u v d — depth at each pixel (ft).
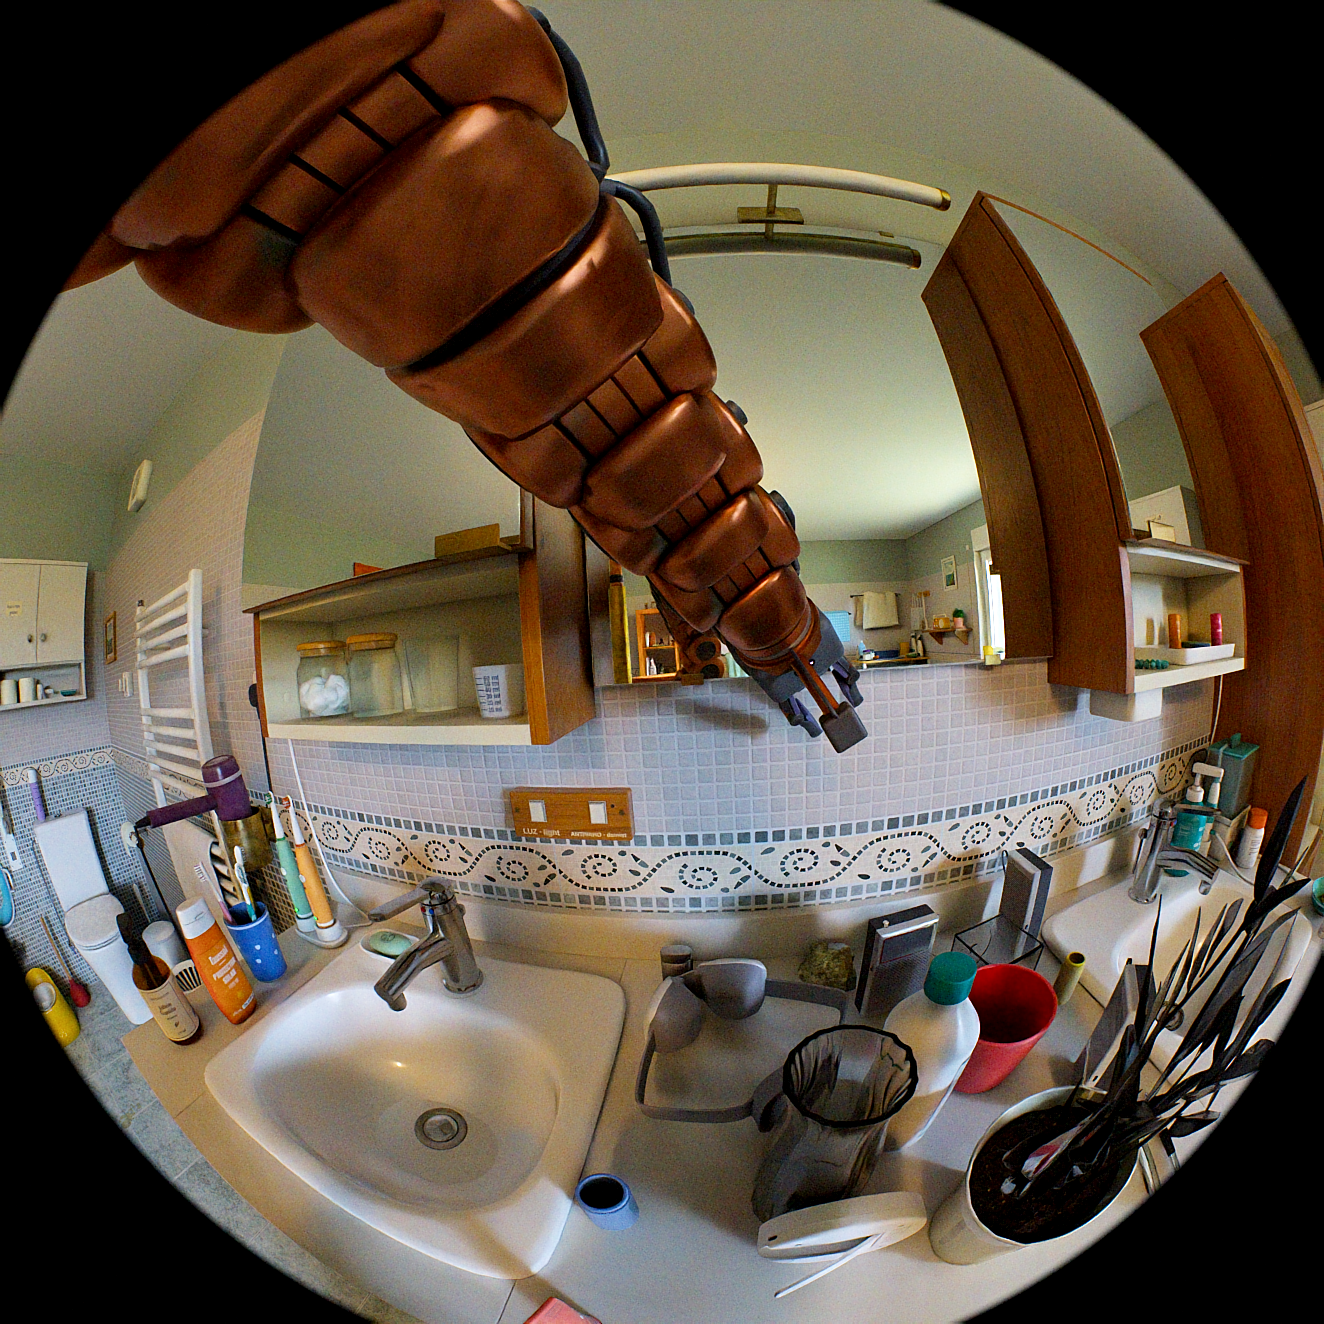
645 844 1.625
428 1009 1.177
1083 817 1.388
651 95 1.039
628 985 1.436
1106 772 1.362
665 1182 0.564
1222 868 0.729
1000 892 1.405
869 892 1.534
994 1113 0.508
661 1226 0.416
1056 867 1.362
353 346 0.225
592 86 0.912
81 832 1.505
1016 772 1.434
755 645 0.890
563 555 1.336
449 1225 0.296
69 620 1.647
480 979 1.334
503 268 0.203
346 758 1.785
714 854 1.597
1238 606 0.788
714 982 1.209
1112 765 1.355
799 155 1.327
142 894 2.522
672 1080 0.949
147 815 0.991
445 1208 0.443
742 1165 0.604
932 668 1.463
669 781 1.600
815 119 1.141
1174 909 0.792
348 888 1.785
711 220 1.448
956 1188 0.265
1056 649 1.324
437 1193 0.518
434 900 1.246
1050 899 1.363
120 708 2.410
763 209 1.328
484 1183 0.628
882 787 1.509
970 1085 0.618
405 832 1.764
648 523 0.572
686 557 0.666
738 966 1.235
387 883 1.756
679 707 1.580
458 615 1.641
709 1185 0.547
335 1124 0.629
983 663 1.434
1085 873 1.338
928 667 1.465
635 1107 0.841
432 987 1.255
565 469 0.456
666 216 1.470
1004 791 1.444
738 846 1.584
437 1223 0.290
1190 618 1.183
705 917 1.573
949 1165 0.407
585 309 0.275
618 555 0.629
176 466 2.041
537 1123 0.914
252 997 0.839
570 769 1.641
